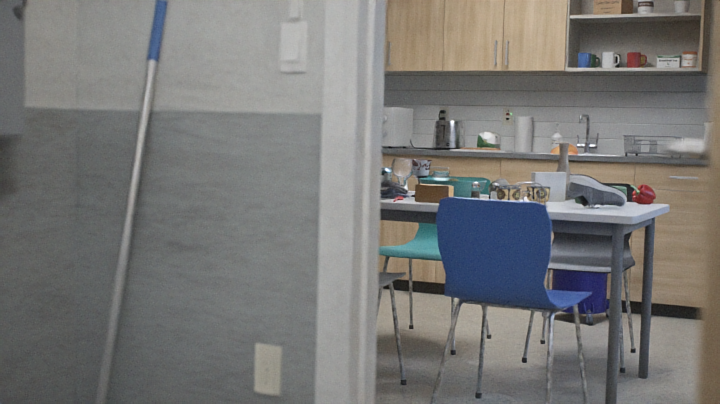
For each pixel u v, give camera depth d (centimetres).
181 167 248.3
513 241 337.3
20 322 247.4
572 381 426.4
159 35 244.7
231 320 244.3
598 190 394.0
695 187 572.8
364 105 230.0
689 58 604.8
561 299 357.7
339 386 231.3
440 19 661.6
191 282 248.7
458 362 456.3
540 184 398.7
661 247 582.4
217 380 246.9
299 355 236.7
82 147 261.2
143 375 256.4
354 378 232.9
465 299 358.5
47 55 250.8
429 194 403.6
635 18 620.1
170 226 250.6
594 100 653.7
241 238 242.0
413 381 419.1
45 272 254.2
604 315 587.8
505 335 521.0
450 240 348.9
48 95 251.9
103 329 261.2
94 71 258.3
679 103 631.4
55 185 255.8
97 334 262.1
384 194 424.7
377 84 235.7
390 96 714.7
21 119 227.1
